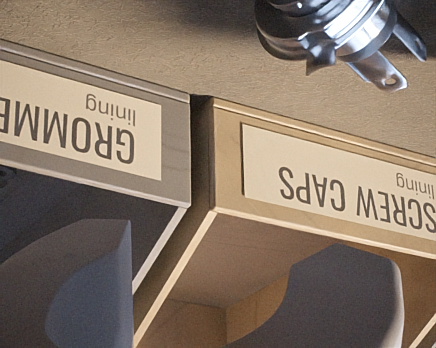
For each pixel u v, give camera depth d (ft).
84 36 1.124
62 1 1.067
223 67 1.184
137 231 1.244
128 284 0.923
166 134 1.190
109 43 1.137
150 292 1.266
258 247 1.609
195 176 1.229
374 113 1.281
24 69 1.121
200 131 1.242
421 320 1.416
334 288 0.785
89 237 0.866
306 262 0.831
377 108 1.271
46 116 1.114
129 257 0.926
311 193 1.254
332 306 0.752
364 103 1.260
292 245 1.605
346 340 0.707
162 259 1.257
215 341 1.814
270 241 1.590
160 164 1.169
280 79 1.209
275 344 0.699
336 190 1.275
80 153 1.120
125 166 1.144
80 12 1.085
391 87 0.988
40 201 1.452
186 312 1.807
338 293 0.776
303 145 1.275
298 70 1.192
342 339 0.708
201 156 1.227
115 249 0.840
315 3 0.897
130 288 0.940
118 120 1.161
